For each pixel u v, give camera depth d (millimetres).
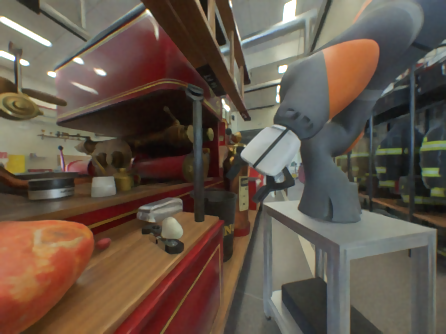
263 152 288
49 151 8205
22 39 5412
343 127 563
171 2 393
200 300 288
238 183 852
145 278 194
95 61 809
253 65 6288
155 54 619
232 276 547
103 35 763
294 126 273
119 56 720
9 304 107
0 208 311
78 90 894
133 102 729
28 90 359
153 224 375
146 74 645
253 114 12372
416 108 1616
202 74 704
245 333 753
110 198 393
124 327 147
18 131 7205
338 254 395
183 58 631
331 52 245
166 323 195
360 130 540
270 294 812
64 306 157
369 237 428
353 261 1291
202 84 769
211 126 1065
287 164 276
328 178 578
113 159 807
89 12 4509
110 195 427
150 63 633
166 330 196
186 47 542
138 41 661
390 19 261
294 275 1140
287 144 267
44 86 8045
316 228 493
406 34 264
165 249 252
